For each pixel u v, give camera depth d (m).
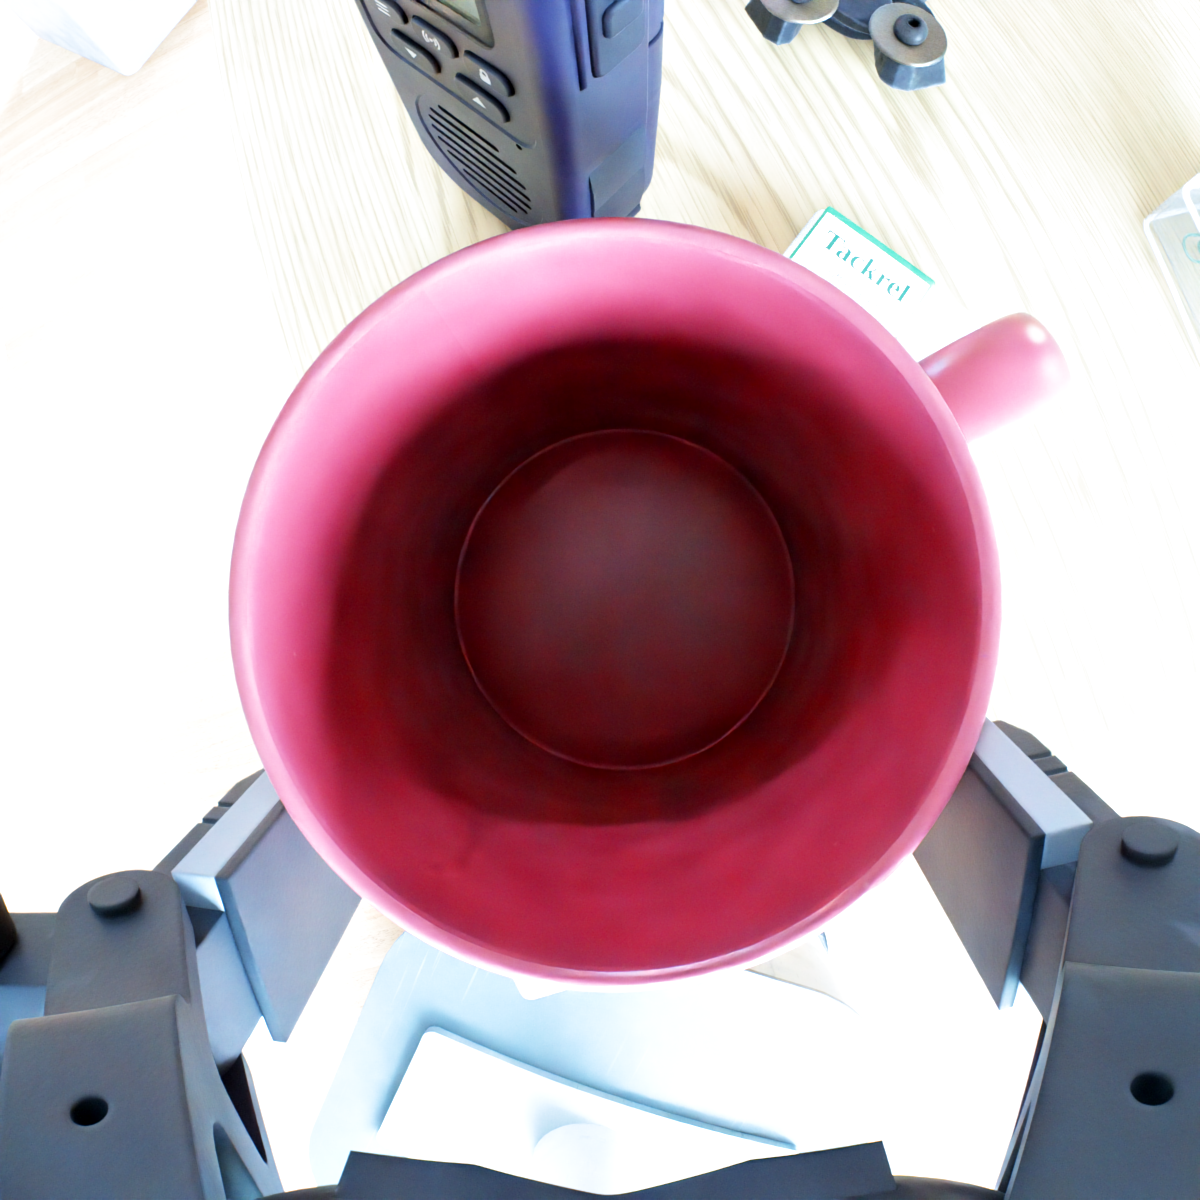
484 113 0.131
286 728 0.075
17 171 1.066
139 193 1.036
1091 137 0.187
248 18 0.206
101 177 1.048
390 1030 0.532
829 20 0.193
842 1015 0.522
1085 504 0.168
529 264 0.085
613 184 0.144
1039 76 0.192
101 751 0.874
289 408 0.078
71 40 1.026
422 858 0.080
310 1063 0.782
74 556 0.928
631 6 0.096
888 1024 0.771
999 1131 0.720
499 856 0.092
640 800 0.132
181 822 0.854
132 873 0.057
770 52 0.195
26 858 0.843
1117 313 0.177
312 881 0.076
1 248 1.036
